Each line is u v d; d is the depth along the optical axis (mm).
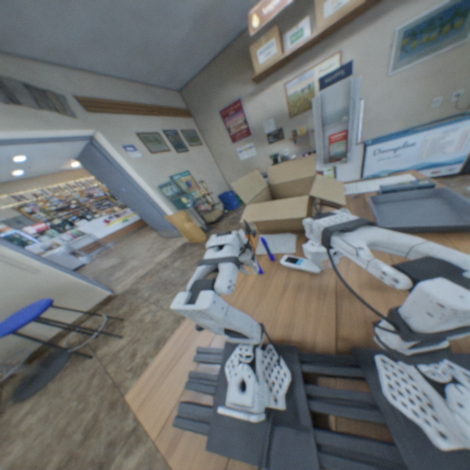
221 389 248
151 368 343
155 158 2507
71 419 949
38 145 3002
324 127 1025
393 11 1590
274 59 2003
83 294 1791
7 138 1464
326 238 188
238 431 204
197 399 270
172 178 2704
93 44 1556
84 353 1274
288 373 230
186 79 2627
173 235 3461
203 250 2434
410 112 2060
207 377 273
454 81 1768
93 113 1865
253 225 2672
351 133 979
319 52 1958
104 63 1802
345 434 188
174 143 2795
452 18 1509
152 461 698
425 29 1598
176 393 288
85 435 858
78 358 1344
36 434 938
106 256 3898
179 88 2809
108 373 1137
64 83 1666
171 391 293
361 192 785
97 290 1897
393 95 2004
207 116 3036
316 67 2056
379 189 697
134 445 762
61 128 1647
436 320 101
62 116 1634
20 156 3164
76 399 1044
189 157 3090
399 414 177
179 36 1803
